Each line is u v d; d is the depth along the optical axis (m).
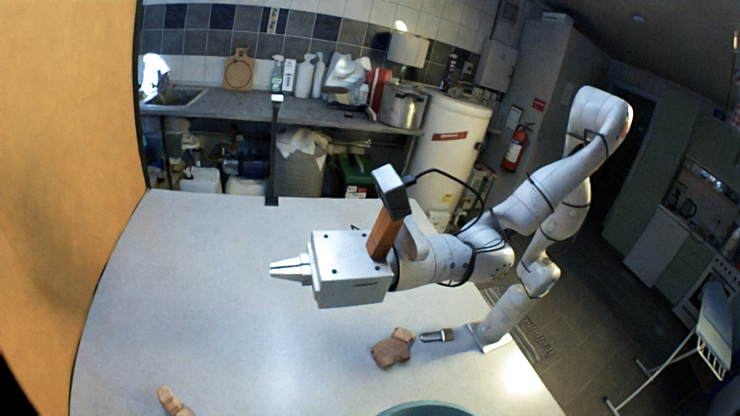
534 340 1.358
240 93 1.680
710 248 1.172
